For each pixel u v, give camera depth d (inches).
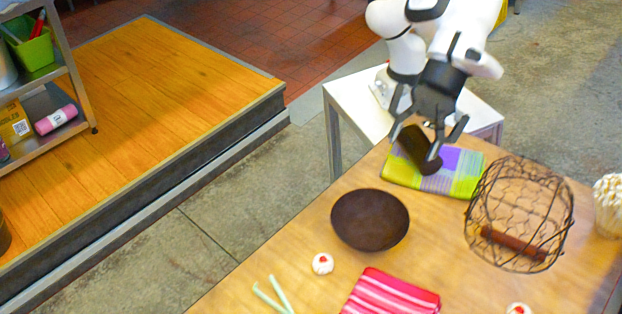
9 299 75.11
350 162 96.12
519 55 118.04
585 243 42.65
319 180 93.27
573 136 93.86
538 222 45.13
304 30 141.13
